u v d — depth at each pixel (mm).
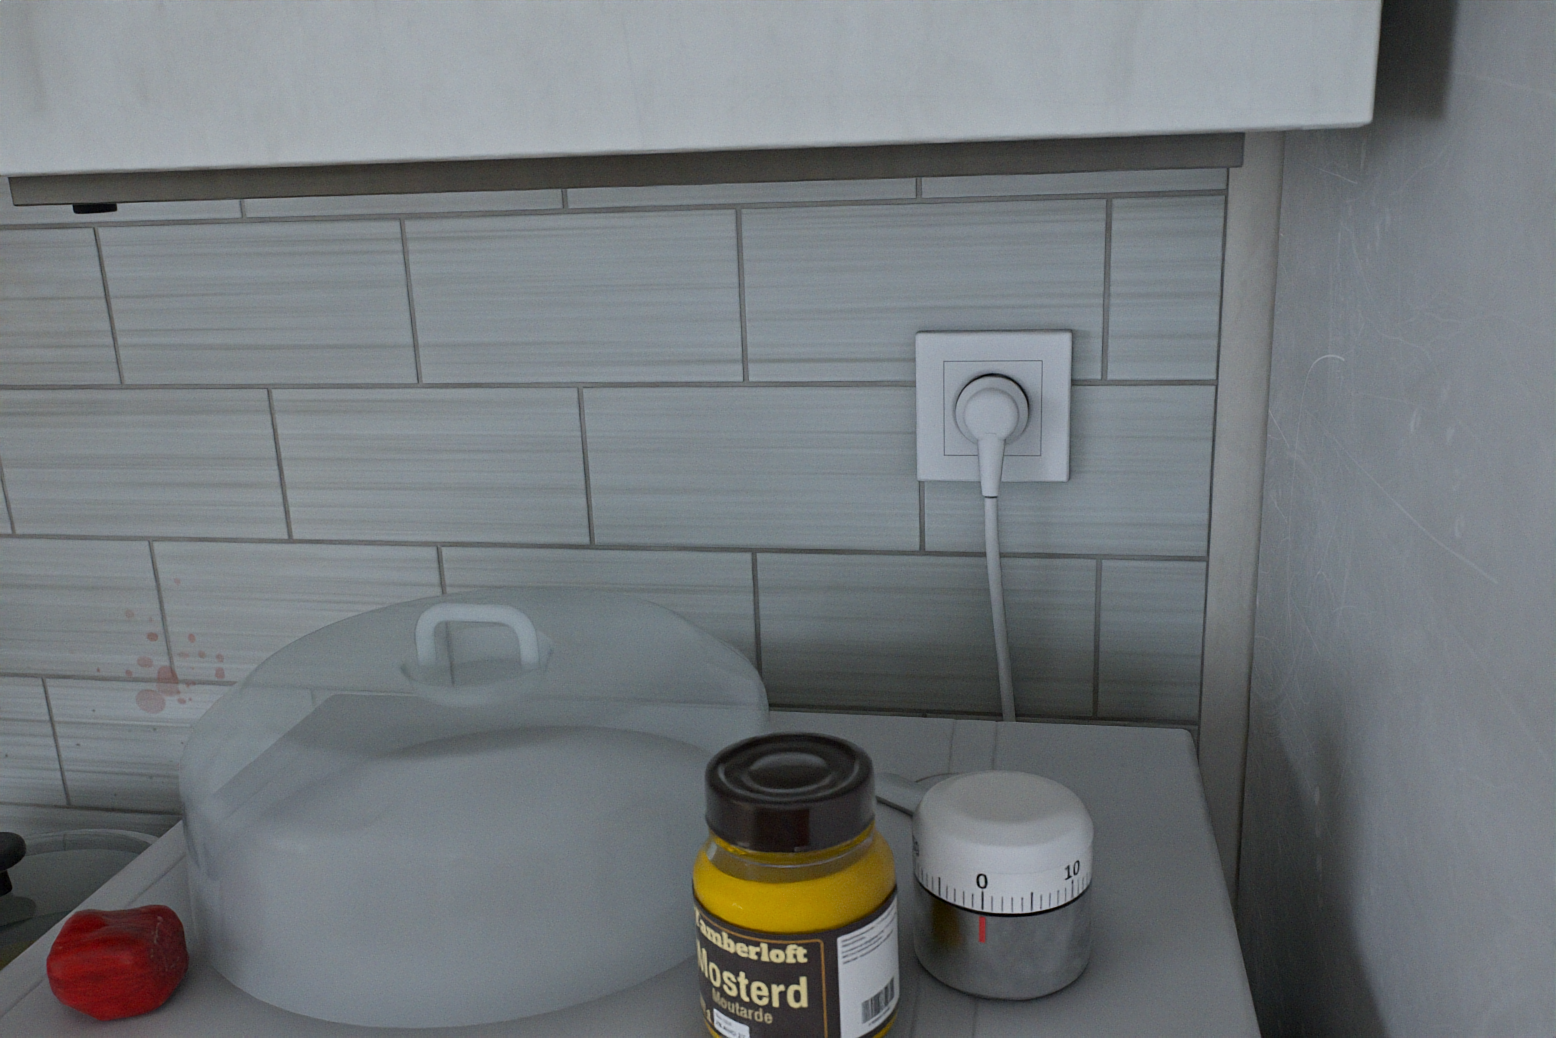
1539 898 325
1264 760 718
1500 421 358
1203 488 765
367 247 815
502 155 448
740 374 795
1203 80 402
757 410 799
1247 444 755
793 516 814
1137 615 792
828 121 425
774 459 806
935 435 774
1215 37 399
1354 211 530
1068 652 806
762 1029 432
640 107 435
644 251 785
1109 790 610
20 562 924
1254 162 714
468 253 805
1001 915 459
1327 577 569
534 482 838
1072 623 801
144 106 465
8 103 474
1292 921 634
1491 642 362
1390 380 471
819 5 416
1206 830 574
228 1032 471
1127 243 735
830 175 479
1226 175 717
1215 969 482
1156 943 498
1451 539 399
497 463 839
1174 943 498
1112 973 482
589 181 495
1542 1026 322
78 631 931
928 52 414
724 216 771
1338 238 558
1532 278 336
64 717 954
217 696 926
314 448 859
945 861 462
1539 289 331
